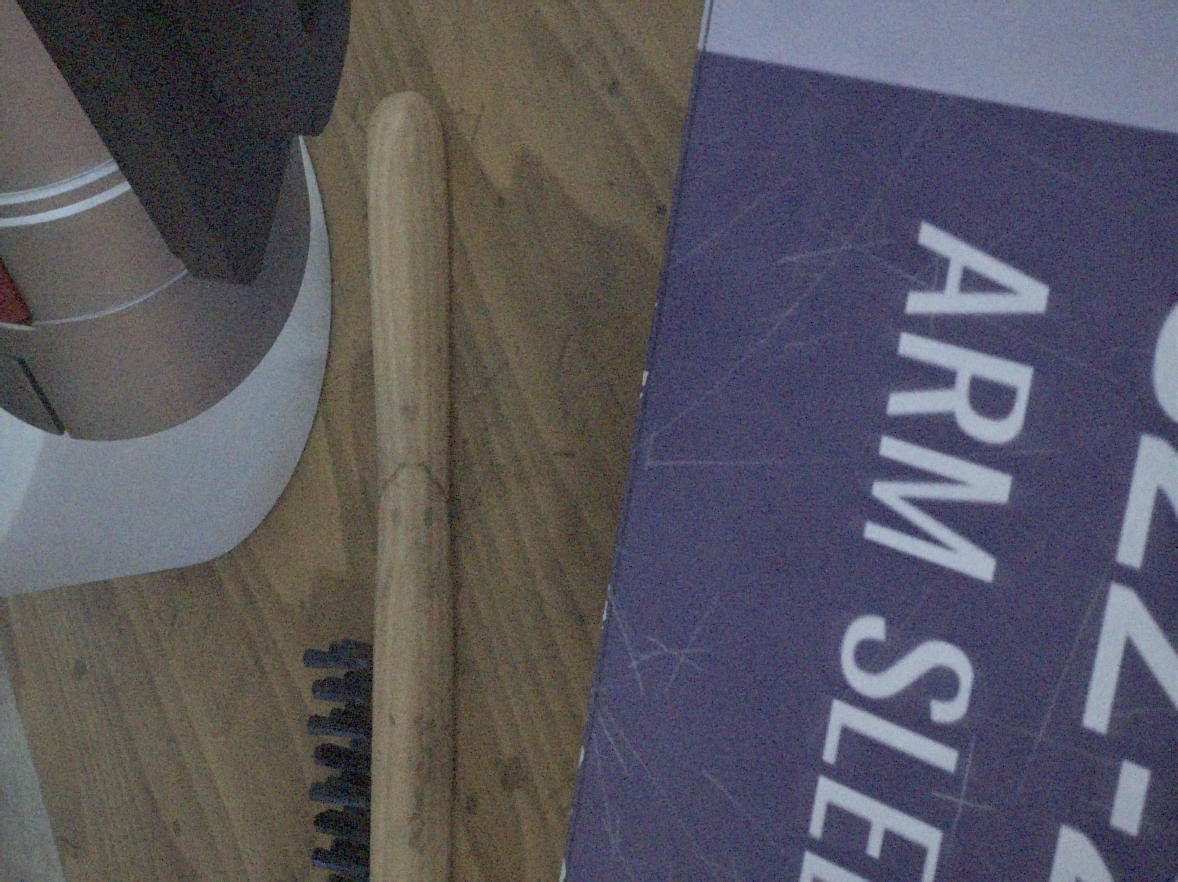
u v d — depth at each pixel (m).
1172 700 0.201
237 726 0.439
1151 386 0.203
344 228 0.414
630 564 0.250
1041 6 0.211
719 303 0.240
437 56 0.395
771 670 0.235
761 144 0.235
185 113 0.104
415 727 0.374
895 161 0.223
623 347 0.363
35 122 0.120
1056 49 0.209
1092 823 0.207
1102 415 0.206
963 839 0.218
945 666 0.219
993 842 0.215
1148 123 0.203
